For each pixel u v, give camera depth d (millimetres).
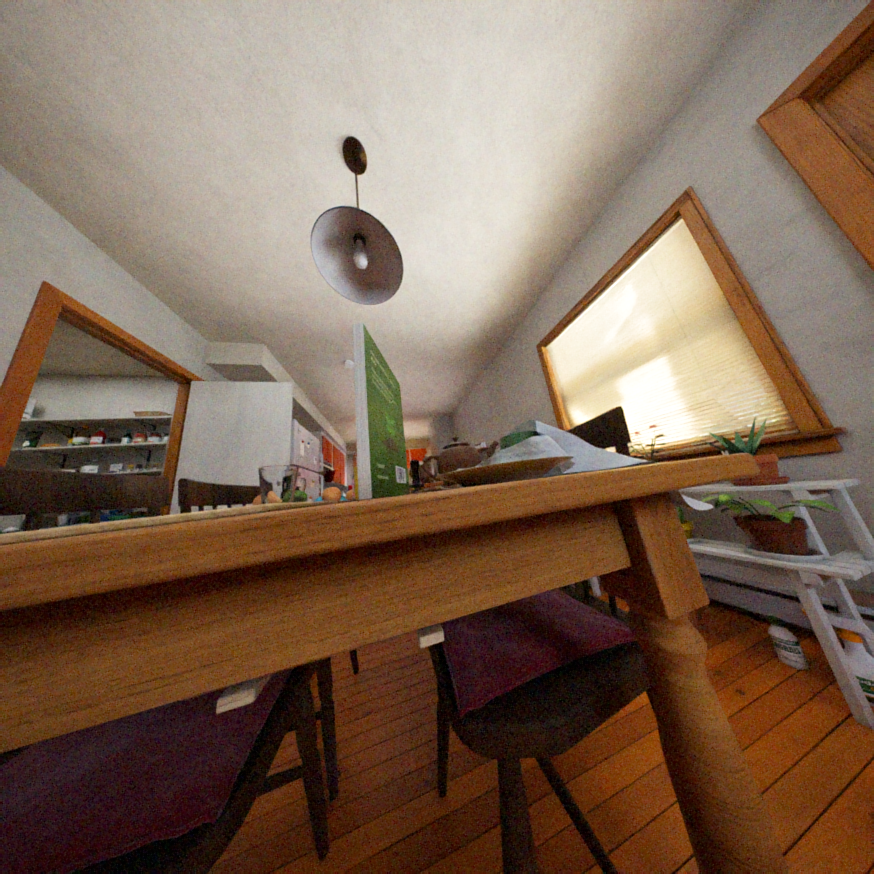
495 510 122
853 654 583
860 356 683
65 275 1136
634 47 875
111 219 1172
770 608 845
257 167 1058
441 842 430
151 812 199
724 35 873
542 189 1270
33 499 355
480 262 1640
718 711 191
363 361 264
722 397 984
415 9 757
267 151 1015
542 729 244
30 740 108
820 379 748
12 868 175
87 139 927
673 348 1138
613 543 222
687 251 1064
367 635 153
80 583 77
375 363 304
